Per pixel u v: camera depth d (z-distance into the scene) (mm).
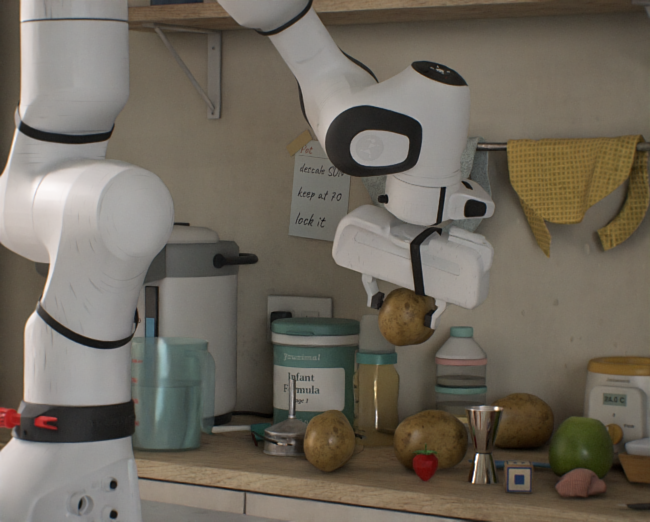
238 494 2391
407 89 2166
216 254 2762
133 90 3077
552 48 2645
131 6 3073
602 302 2614
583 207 2524
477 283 2244
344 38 2841
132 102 3079
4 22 3233
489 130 2706
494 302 2711
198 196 3008
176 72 3025
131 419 1938
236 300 2834
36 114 1905
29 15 1895
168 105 3036
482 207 2255
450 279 2259
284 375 2695
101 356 1904
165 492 2458
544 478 2349
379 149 2161
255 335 2953
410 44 2776
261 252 2942
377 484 2290
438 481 2317
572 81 2629
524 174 2604
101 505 1896
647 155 2530
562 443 2292
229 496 2399
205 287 2750
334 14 2656
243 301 2964
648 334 2577
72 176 1877
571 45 2628
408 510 2244
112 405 1914
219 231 2987
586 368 2631
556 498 2203
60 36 1879
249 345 2961
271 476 2356
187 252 2724
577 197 2556
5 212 1953
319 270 2881
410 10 2580
